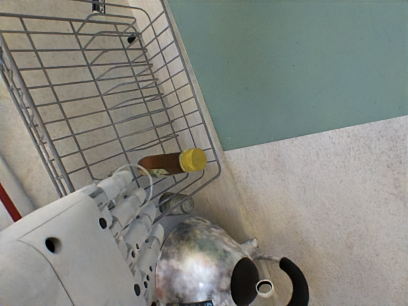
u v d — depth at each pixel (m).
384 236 0.392
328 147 0.393
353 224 0.419
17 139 0.350
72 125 0.410
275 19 0.366
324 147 0.397
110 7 0.498
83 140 0.419
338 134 0.375
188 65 0.504
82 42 0.443
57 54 0.408
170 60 0.478
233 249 0.444
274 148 0.460
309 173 0.434
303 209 0.473
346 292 0.486
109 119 0.461
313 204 0.454
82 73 0.435
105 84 0.465
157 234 0.187
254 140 0.481
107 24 0.487
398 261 0.394
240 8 0.394
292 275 0.385
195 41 0.478
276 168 0.476
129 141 0.486
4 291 0.055
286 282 0.591
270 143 0.461
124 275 0.108
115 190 0.148
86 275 0.081
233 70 0.449
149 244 0.169
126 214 0.149
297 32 0.354
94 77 0.430
